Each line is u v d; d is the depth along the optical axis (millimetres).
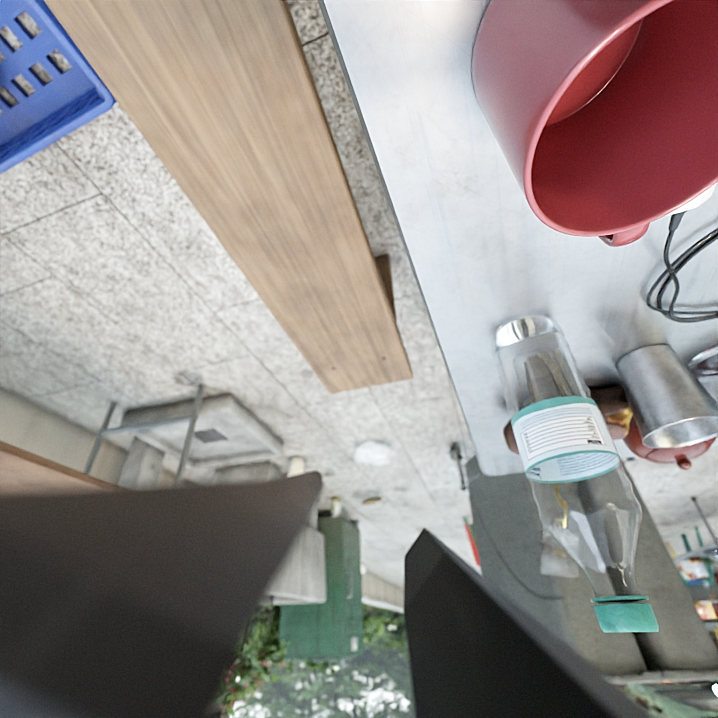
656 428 349
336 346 738
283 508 53
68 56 593
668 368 364
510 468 676
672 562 1274
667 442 384
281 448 1797
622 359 400
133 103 395
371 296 629
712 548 2753
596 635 1077
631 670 1044
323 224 517
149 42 355
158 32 349
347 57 189
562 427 275
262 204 491
